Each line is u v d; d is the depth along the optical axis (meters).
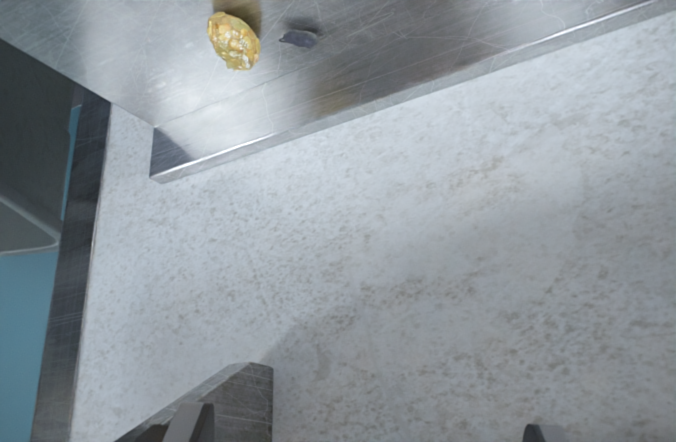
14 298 1.530
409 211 0.530
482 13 0.528
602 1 0.476
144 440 0.137
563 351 0.434
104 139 0.780
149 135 0.742
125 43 0.581
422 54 0.547
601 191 0.454
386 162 0.557
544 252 0.461
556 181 0.473
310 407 0.521
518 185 0.487
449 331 0.480
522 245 0.471
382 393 0.492
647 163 0.443
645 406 0.399
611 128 0.464
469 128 0.525
